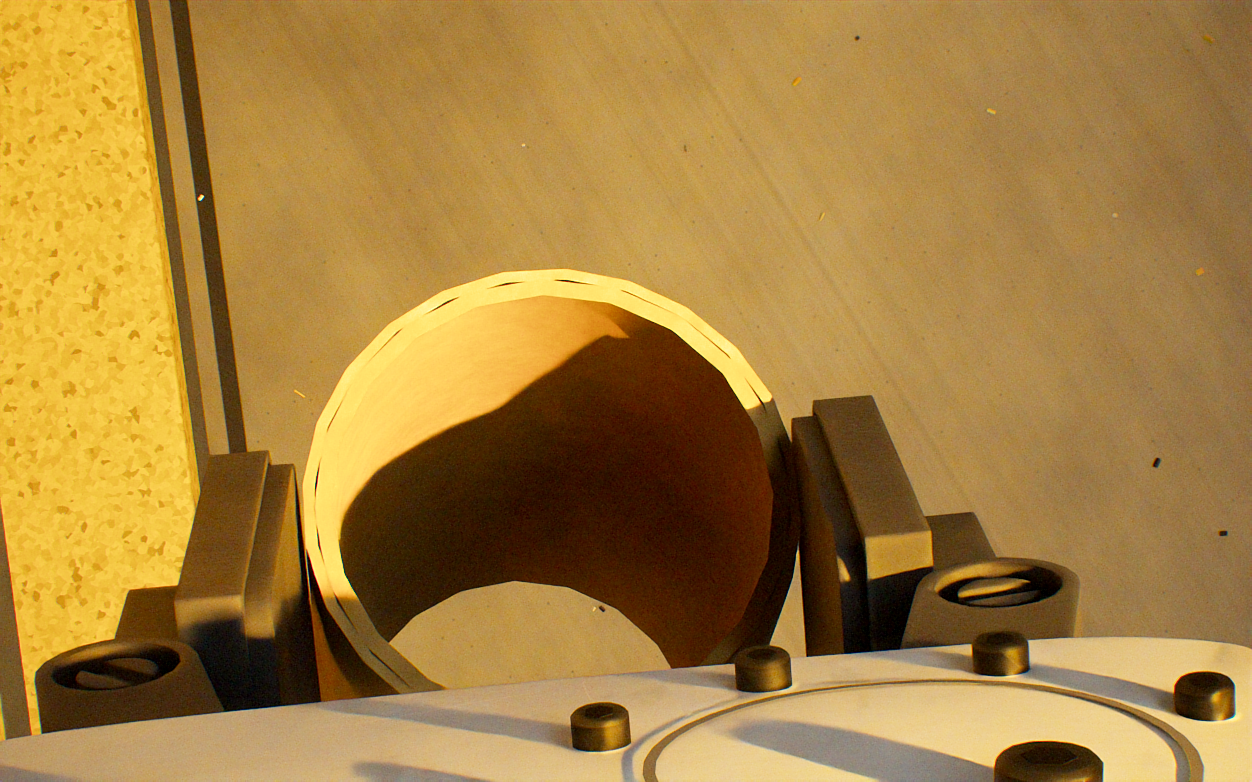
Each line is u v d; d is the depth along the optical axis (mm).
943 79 1301
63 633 1179
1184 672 203
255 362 1316
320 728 204
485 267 1311
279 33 1315
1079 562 1298
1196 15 1295
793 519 282
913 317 1301
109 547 1178
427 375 295
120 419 1178
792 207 1304
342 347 1314
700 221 1306
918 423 1301
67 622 1179
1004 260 1299
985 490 1300
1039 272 1299
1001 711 195
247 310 1316
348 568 314
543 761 191
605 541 344
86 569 1178
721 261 1306
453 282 1311
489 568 356
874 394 1302
